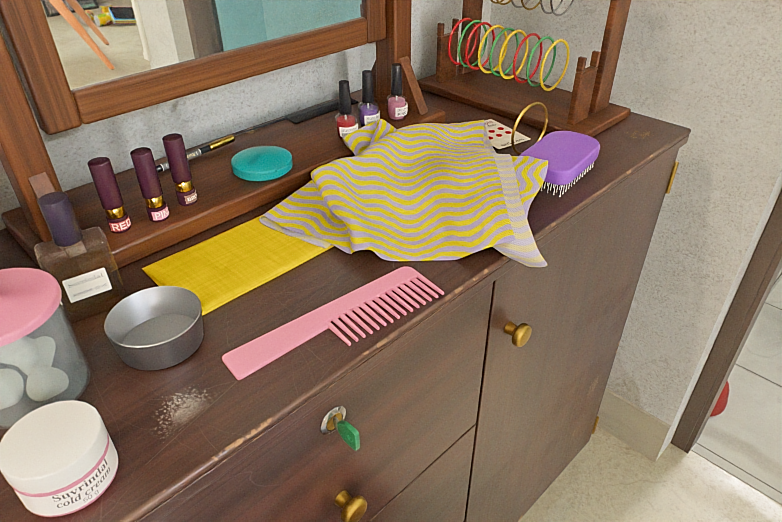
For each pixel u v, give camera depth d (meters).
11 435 0.350
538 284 0.665
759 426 1.300
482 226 0.560
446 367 0.587
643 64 0.908
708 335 1.026
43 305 0.381
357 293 0.517
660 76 0.898
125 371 0.449
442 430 0.646
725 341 1.073
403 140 0.688
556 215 0.625
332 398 0.465
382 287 0.523
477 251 0.573
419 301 0.511
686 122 0.899
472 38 0.930
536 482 1.039
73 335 0.481
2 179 0.614
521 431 0.851
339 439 0.499
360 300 0.509
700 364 1.091
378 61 0.794
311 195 0.636
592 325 0.880
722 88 0.843
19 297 0.387
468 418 0.685
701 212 0.942
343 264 0.557
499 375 0.698
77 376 0.445
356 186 0.610
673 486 1.185
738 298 1.021
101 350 0.467
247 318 0.497
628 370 1.188
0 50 0.461
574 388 0.956
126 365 0.454
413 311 0.502
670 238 0.999
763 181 0.856
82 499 0.350
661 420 1.180
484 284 0.558
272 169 0.640
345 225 0.596
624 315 0.986
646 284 1.072
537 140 0.748
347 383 0.462
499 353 0.669
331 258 0.565
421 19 0.948
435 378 0.580
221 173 0.661
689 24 0.838
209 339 0.476
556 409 0.933
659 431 1.187
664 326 1.082
